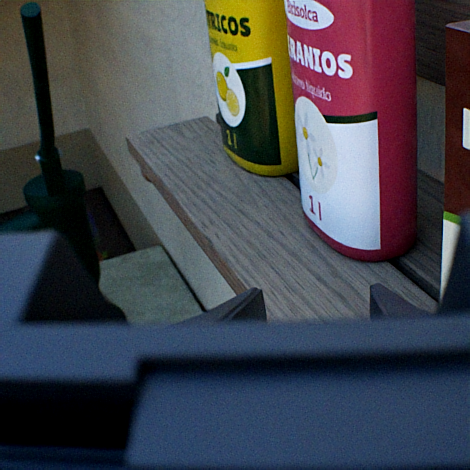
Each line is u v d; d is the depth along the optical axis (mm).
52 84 2828
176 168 616
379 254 433
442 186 524
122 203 2558
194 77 1198
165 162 632
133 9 1511
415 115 402
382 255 433
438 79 456
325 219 451
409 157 409
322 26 380
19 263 59
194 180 588
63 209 1415
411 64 383
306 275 437
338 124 402
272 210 521
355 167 408
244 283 437
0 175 2909
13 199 2976
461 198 324
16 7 2640
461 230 56
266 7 503
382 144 397
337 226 440
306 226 493
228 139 600
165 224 1842
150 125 1675
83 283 66
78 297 65
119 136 2193
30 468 52
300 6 396
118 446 59
